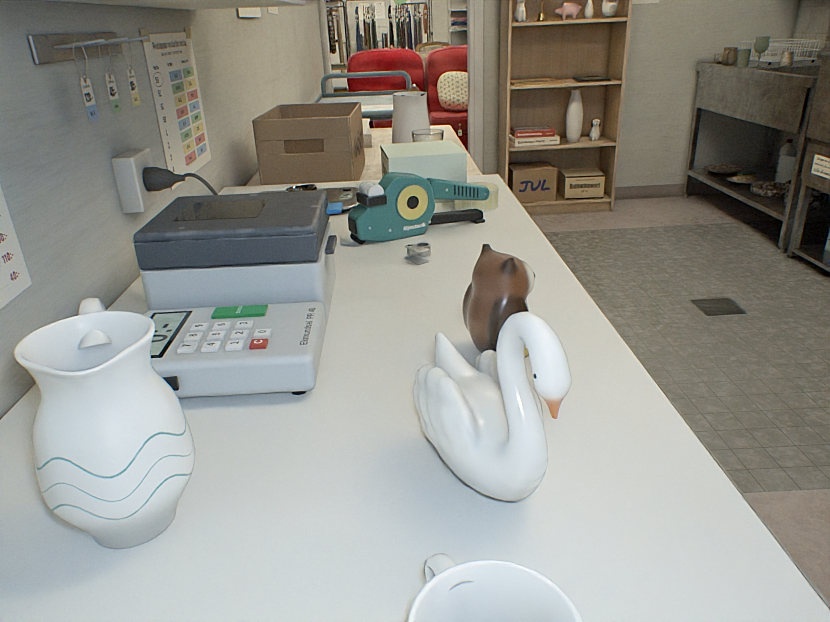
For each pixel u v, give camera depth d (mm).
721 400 2299
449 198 1178
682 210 4467
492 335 687
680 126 4613
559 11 4114
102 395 434
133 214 1031
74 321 482
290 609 433
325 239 851
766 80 3634
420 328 817
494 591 354
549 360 407
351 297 918
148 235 748
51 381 422
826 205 3658
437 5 13429
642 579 444
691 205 4570
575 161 4670
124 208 991
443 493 531
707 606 423
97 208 908
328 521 507
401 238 1153
